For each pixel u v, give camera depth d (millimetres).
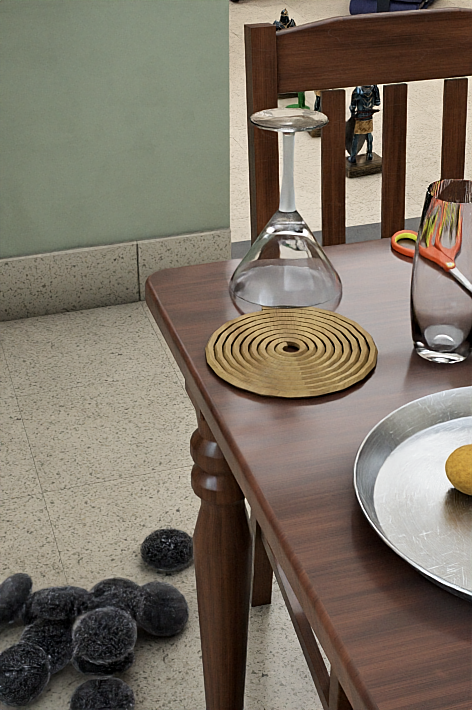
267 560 1866
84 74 2514
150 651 1841
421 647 795
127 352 2609
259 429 1014
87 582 1975
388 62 1535
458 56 1556
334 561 869
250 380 1068
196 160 2685
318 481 951
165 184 2692
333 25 1499
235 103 3995
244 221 3190
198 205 2742
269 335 1138
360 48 1519
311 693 1766
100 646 1719
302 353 1109
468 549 876
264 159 1536
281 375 1075
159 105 2596
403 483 944
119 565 2011
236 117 3879
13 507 2146
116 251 2725
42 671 1764
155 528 2094
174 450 2294
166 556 1980
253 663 1818
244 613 1430
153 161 2656
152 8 2488
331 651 808
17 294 2706
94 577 1986
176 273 1263
